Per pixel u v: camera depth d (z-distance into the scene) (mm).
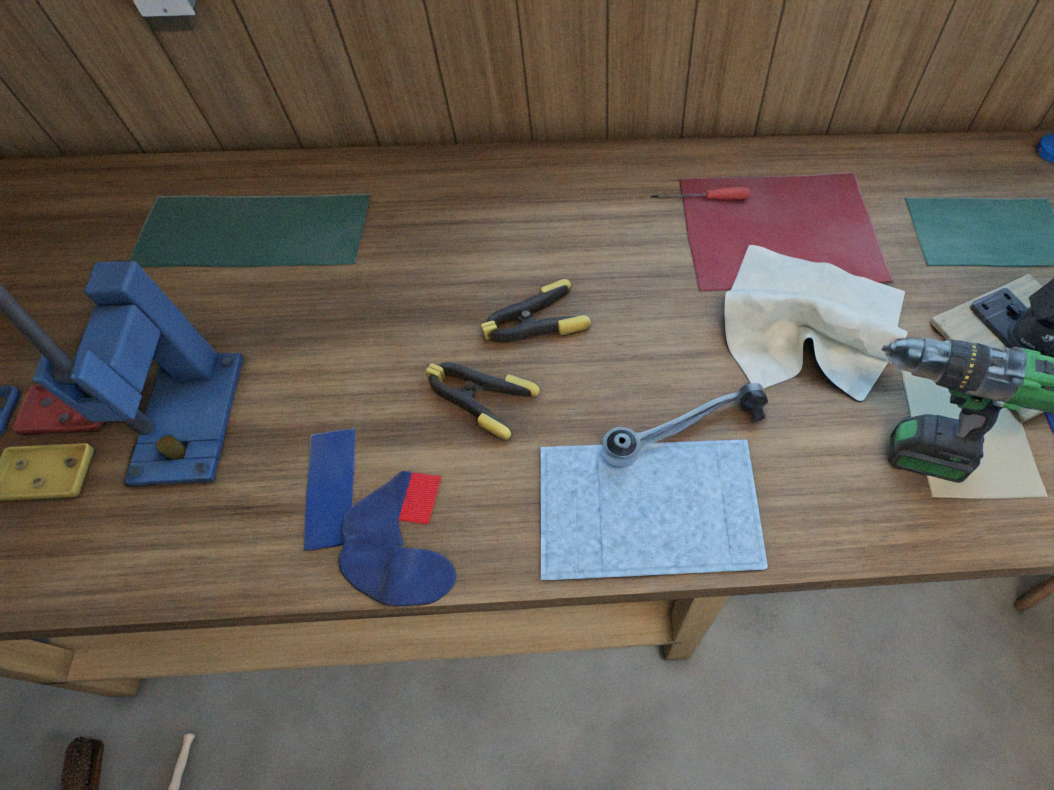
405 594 788
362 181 1123
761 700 1502
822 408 928
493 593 796
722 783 1421
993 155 1190
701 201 1115
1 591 784
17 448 858
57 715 1456
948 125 1228
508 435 881
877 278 1042
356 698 1486
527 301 978
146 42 1000
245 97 1088
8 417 889
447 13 993
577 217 1093
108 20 968
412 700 1487
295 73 1058
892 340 902
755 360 956
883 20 1046
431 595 790
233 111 1108
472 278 1026
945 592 1629
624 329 986
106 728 1446
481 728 1462
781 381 948
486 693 1497
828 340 982
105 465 864
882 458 893
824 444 901
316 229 1067
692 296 1018
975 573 831
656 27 1033
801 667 1538
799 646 1561
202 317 980
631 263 1047
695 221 1092
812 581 811
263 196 1099
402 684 1502
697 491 860
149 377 929
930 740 1469
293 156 1149
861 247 1074
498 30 1021
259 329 972
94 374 694
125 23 973
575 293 1016
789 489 868
